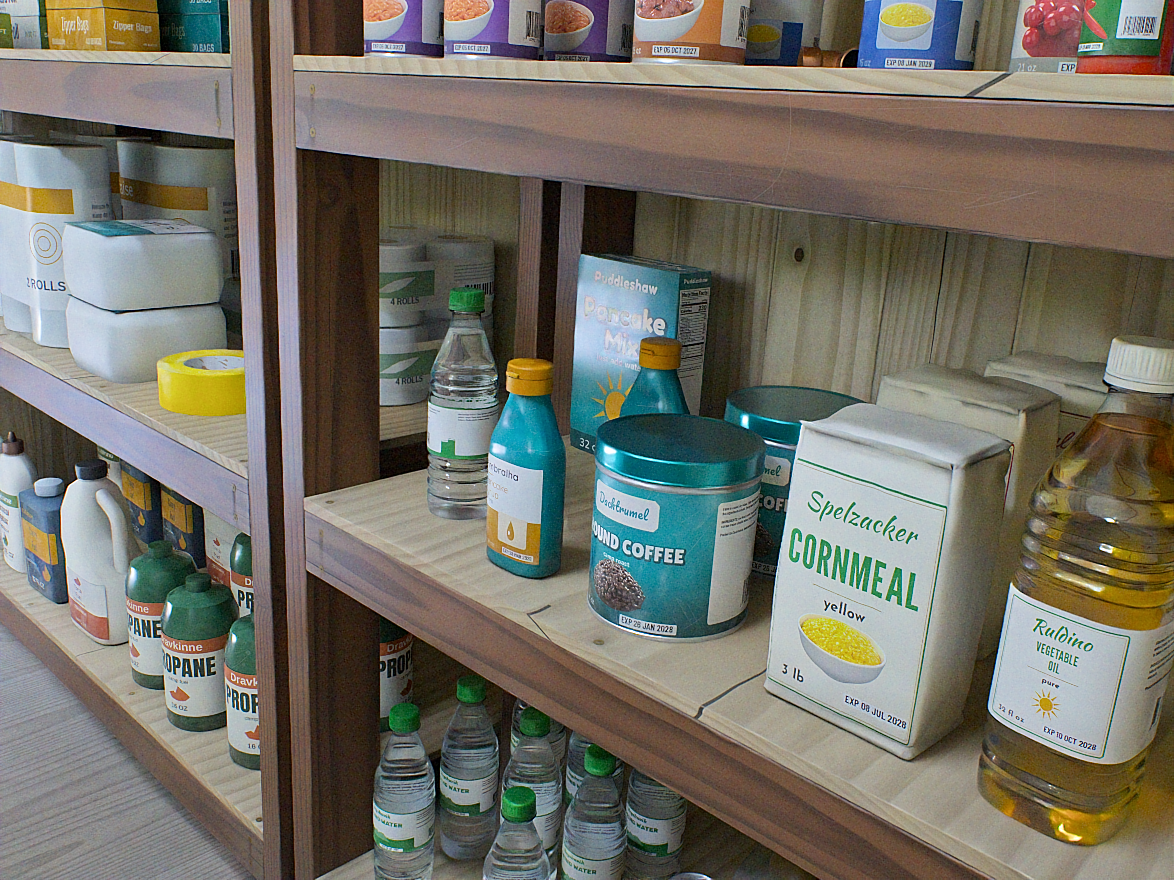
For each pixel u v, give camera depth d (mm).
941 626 633
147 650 1486
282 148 949
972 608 654
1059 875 570
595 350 1176
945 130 528
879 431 652
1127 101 469
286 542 1071
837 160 572
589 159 696
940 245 1017
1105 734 567
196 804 1355
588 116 690
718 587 790
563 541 965
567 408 1280
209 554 1813
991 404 747
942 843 601
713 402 1242
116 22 1431
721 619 801
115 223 1413
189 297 1403
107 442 1351
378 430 1076
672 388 966
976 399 753
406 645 1425
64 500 1617
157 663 1491
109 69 1162
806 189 588
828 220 1096
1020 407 740
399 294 1306
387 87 830
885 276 1063
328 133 896
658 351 956
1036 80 494
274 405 1062
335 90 879
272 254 1020
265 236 1011
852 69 557
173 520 1884
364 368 1046
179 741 1392
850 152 566
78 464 1606
